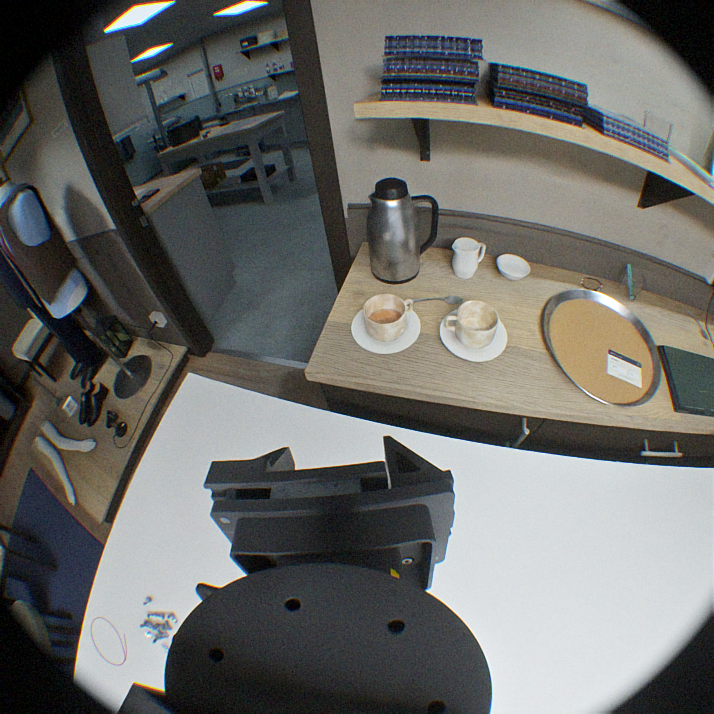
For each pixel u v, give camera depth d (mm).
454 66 339
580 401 542
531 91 321
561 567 399
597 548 400
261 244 2567
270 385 1684
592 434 603
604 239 674
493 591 402
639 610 283
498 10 318
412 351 662
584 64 343
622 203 570
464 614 385
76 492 1211
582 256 744
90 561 1038
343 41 469
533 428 643
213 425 654
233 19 2483
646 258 640
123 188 1004
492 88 374
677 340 587
